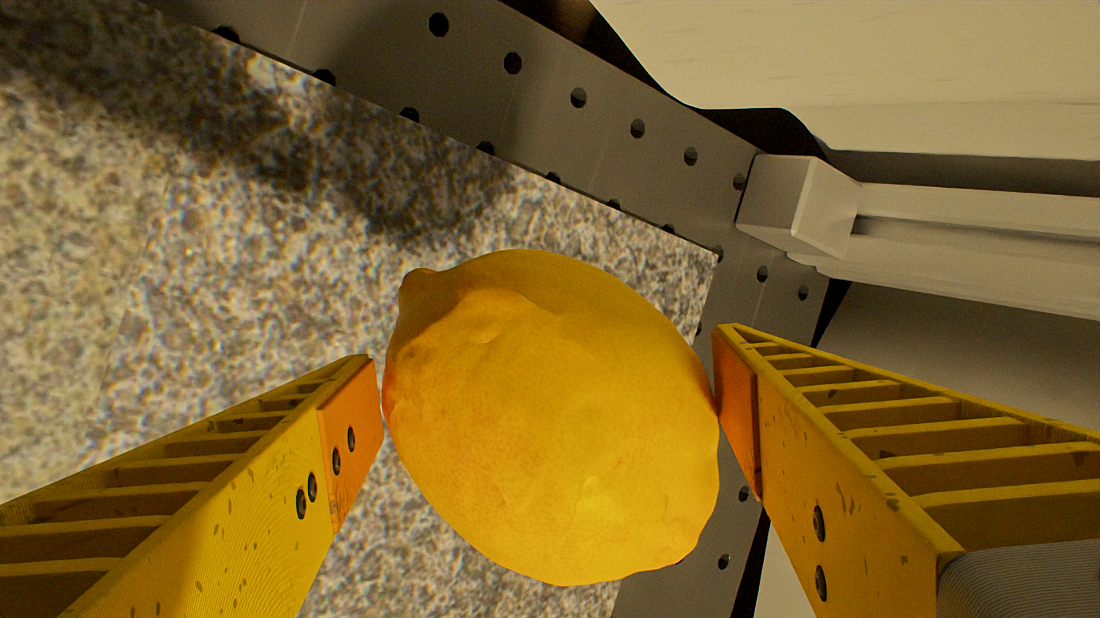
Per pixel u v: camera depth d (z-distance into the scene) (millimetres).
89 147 202
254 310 229
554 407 149
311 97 229
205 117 215
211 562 95
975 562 68
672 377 156
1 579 81
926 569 72
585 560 154
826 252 320
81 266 204
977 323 327
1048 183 293
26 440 203
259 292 229
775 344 152
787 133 834
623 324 157
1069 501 80
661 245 305
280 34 225
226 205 221
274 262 230
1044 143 279
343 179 237
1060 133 272
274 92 224
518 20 264
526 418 149
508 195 267
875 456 100
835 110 320
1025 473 90
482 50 259
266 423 132
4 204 194
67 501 102
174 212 214
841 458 94
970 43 208
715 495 165
